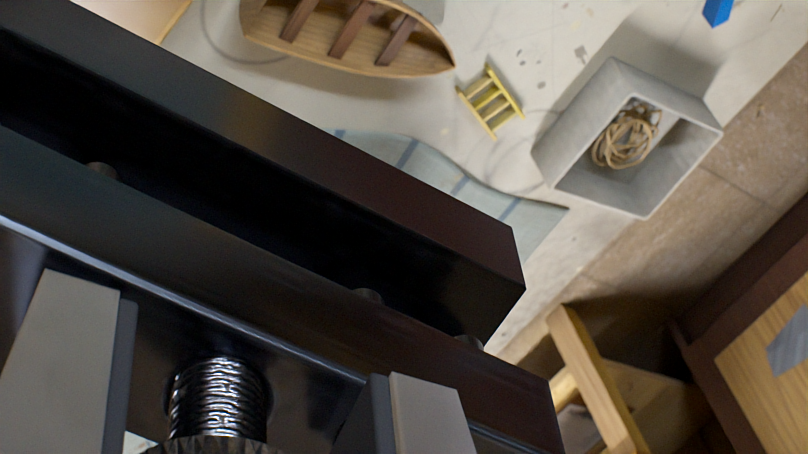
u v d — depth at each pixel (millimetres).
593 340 2668
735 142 2366
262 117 151
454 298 159
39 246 113
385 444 112
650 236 2471
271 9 579
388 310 137
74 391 99
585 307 2556
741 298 2610
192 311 119
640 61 729
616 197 783
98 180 123
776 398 2501
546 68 698
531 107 716
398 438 113
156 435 126
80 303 107
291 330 124
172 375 123
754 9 740
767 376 2526
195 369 122
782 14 755
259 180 146
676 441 2925
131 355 107
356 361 127
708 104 788
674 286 2654
